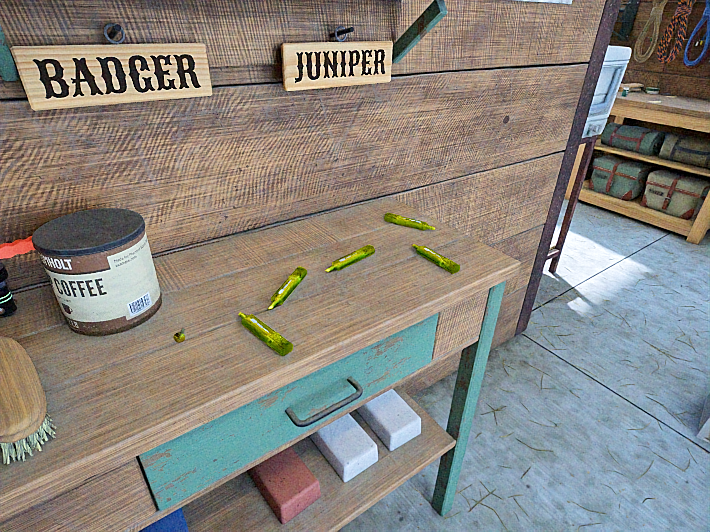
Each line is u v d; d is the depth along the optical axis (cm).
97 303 57.3
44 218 66.8
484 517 123.9
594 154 369.1
